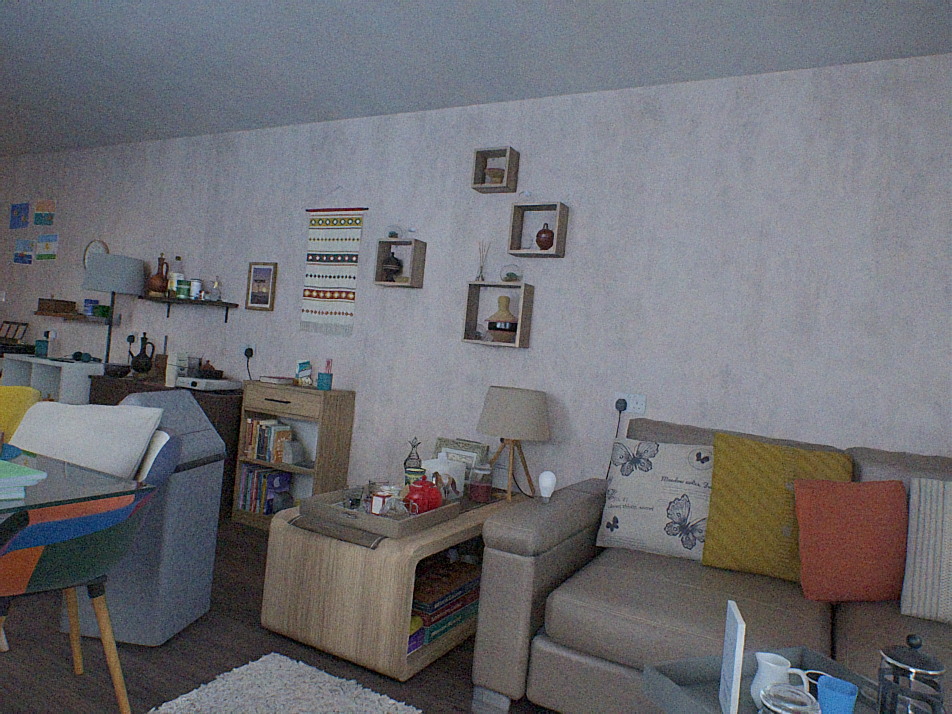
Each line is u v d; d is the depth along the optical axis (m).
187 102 3.836
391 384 3.619
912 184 2.516
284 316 4.020
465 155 3.465
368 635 2.150
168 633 2.248
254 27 2.814
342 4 2.552
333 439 3.586
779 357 2.706
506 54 2.840
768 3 2.269
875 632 1.822
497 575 2.038
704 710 1.171
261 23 2.772
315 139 3.970
